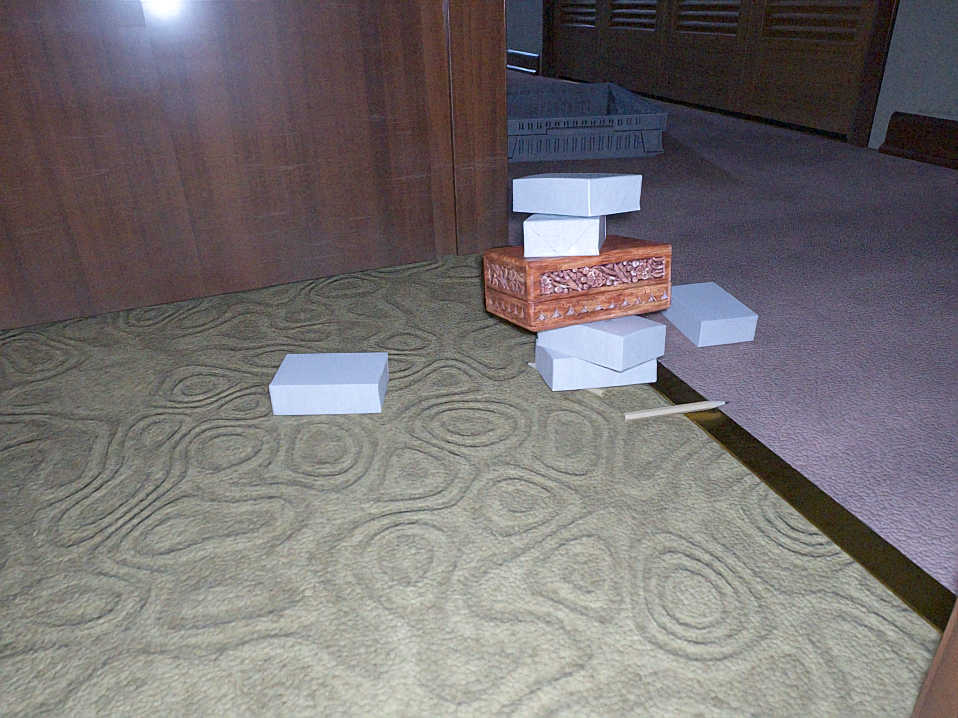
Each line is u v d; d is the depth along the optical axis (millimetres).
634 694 397
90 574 495
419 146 938
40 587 486
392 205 959
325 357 707
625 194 628
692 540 504
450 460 601
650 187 1381
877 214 1174
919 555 484
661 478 569
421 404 684
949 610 437
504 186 1048
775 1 1843
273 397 666
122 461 616
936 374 701
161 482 587
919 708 330
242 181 874
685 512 531
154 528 536
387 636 438
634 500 546
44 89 760
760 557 487
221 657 429
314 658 426
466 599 463
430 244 1004
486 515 536
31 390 736
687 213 1217
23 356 809
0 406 709
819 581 466
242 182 875
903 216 1160
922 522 513
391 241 980
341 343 810
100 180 816
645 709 388
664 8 2282
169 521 543
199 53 800
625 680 405
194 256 891
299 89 854
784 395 675
